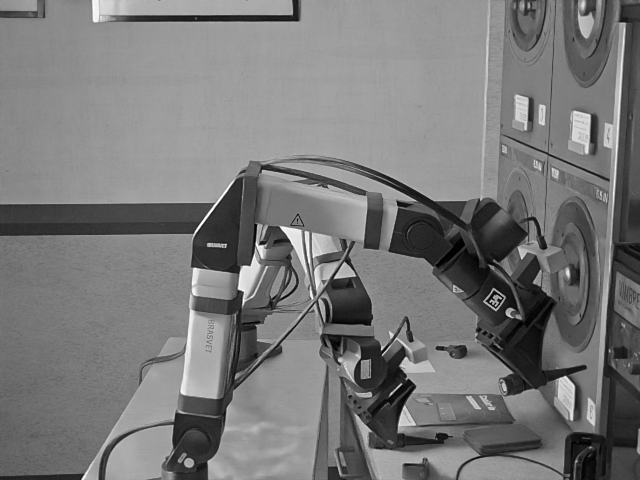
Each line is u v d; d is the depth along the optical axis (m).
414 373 2.138
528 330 1.402
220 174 3.435
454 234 1.363
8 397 3.521
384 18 3.383
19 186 3.388
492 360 2.222
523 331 1.382
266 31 3.359
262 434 1.741
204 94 3.381
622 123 1.542
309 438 1.726
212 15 3.315
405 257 3.543
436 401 1.973
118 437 1.425
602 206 1.642
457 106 3.458
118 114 3.370
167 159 3.411
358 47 3.393
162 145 3.401
